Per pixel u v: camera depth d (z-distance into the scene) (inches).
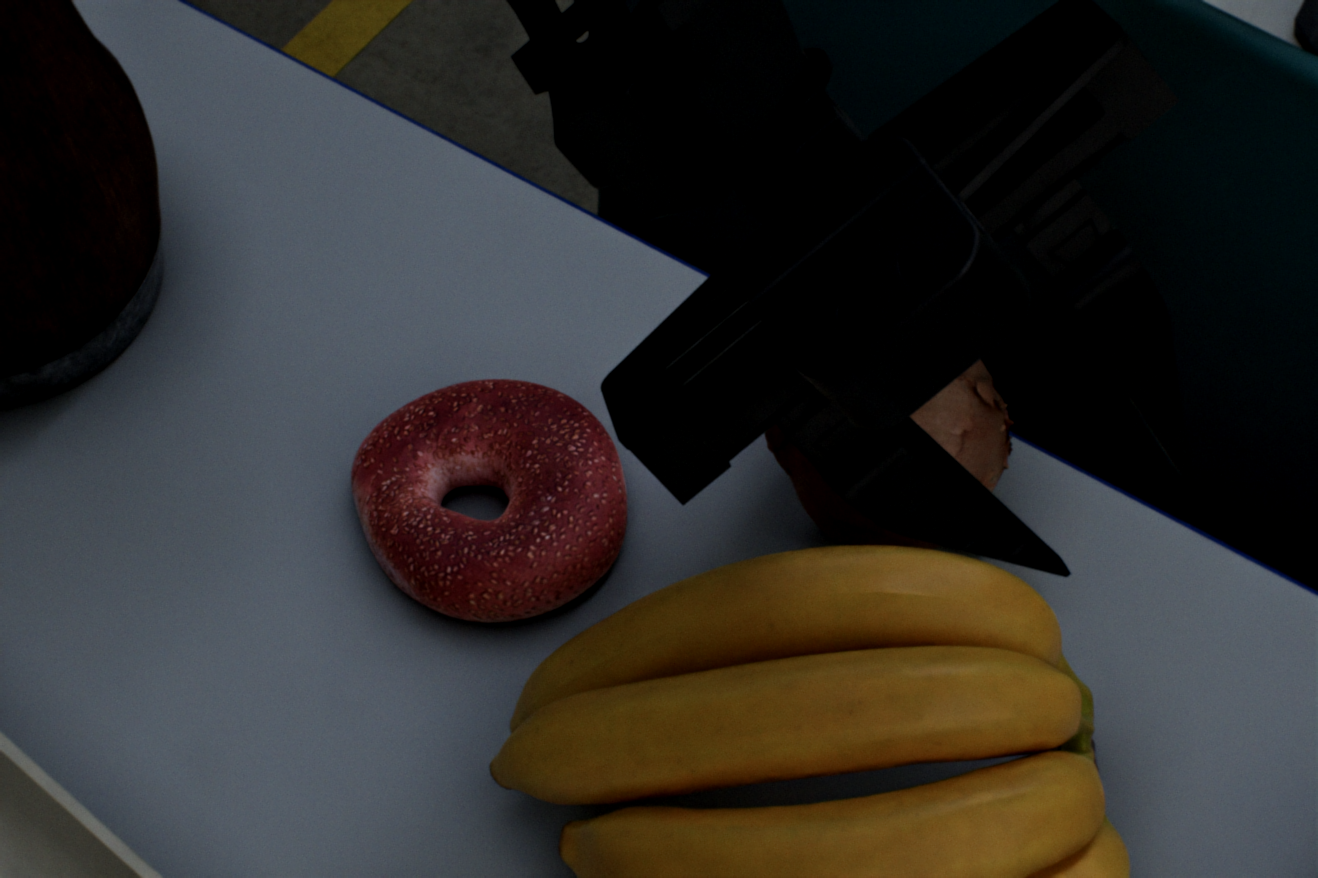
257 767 38.14
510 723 37.52
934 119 28.89
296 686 38.76
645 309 41.58
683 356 28.82
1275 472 41.87
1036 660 34.52
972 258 24.23
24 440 41.63
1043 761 34.07
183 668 39.14
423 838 37.25
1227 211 39.95
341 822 37.52
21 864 37.64
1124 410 43.27
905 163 25.04
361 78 85.02
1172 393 29.39
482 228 42.79
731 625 34.93
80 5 46.39
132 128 40.38
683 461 28.68
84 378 42.00
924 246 24.53
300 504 40.41
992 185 28.43
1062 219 28.21
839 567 34.78
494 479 39.67
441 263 42.51
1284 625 37.44
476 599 38.33
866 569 34.72
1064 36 28.25
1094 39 27.76
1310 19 48.29
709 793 37.10
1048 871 34.26
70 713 38.96
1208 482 42.88
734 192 46.63
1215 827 35.98
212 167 44.11
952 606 34.59
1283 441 41.46
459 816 37.36
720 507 39.53
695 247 48.00
